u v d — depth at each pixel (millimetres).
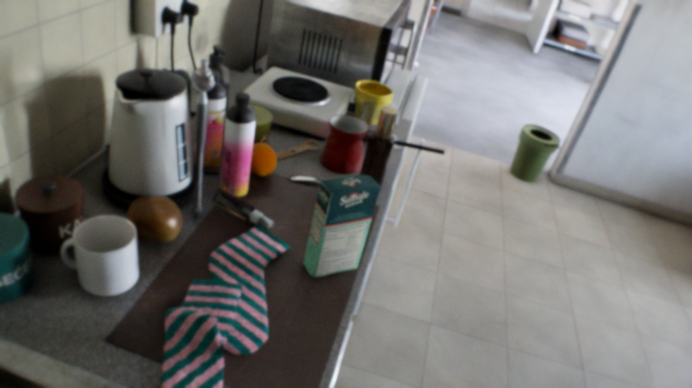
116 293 736
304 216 992
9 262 656
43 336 655
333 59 1502
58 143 885
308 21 1459
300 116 1222
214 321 677
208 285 781
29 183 769
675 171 3104
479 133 3749
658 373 2079
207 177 1035
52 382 603
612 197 3286
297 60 1529
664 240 3025
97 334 678
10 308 678
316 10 1437
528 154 3165
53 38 792
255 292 794
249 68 1675
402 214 2681
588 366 2042
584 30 6306
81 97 911
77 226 718
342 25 1443
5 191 786
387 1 1689
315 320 782
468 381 1867
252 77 1493
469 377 1883
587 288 2475
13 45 713
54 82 827
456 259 2459
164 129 846
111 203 907
